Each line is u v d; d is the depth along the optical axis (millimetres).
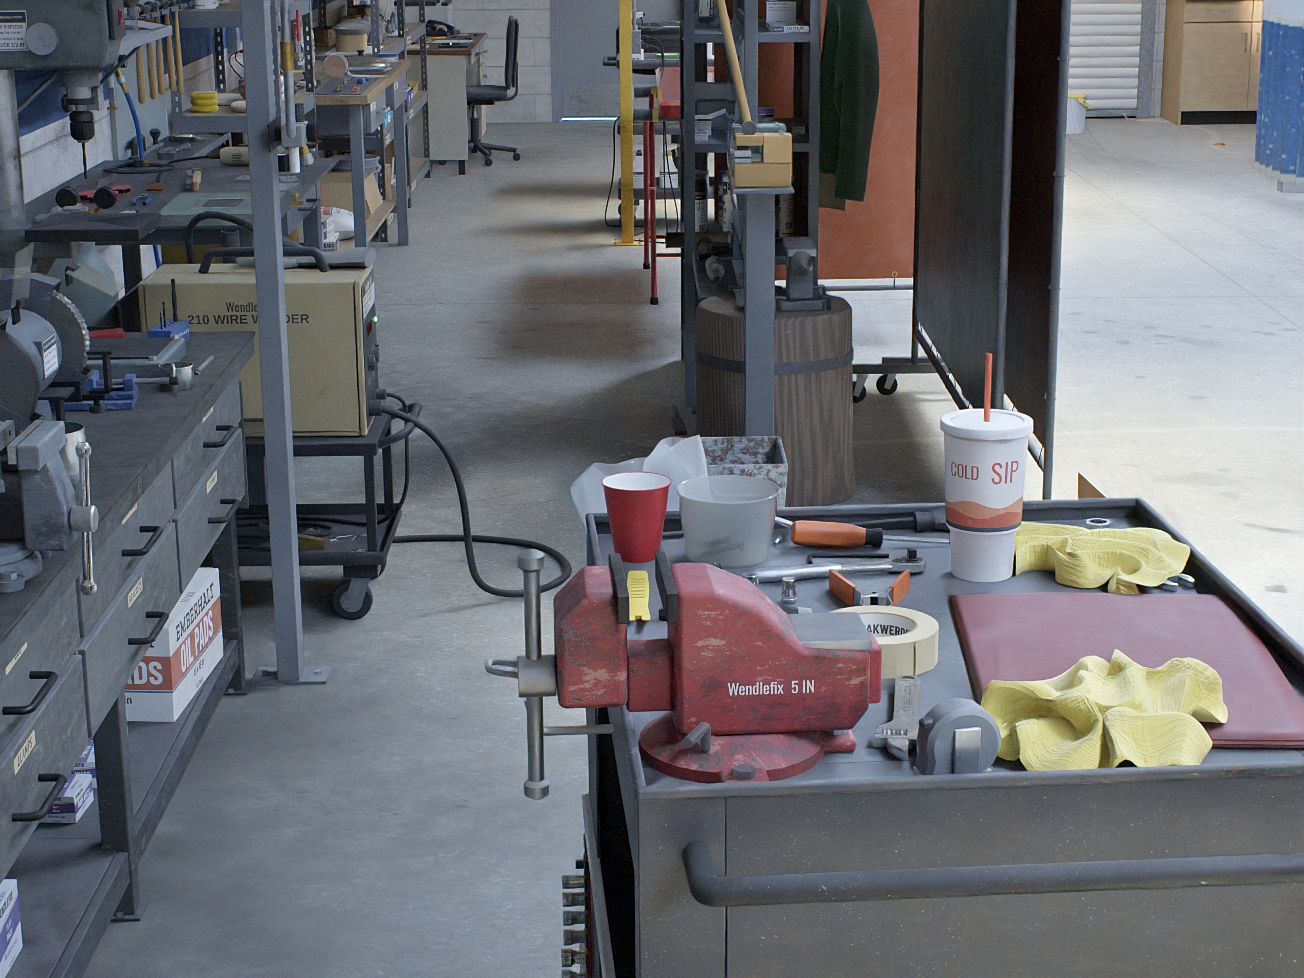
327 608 5638
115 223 4409
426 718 4899
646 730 2063
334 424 5446
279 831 4328
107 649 3637
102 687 3601
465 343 8791
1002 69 5804
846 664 1998
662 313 9353
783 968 1962
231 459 4753
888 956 1967
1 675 3035
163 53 8235
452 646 5353
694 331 7645
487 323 9177
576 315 9326
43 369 3761
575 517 6413
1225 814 1957
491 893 4058
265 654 5309
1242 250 10764
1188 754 1971
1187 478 6767
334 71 10025
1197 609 2405
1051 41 5765
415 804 4448
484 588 5629
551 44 16334
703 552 2614
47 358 3781
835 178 7884
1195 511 6420
